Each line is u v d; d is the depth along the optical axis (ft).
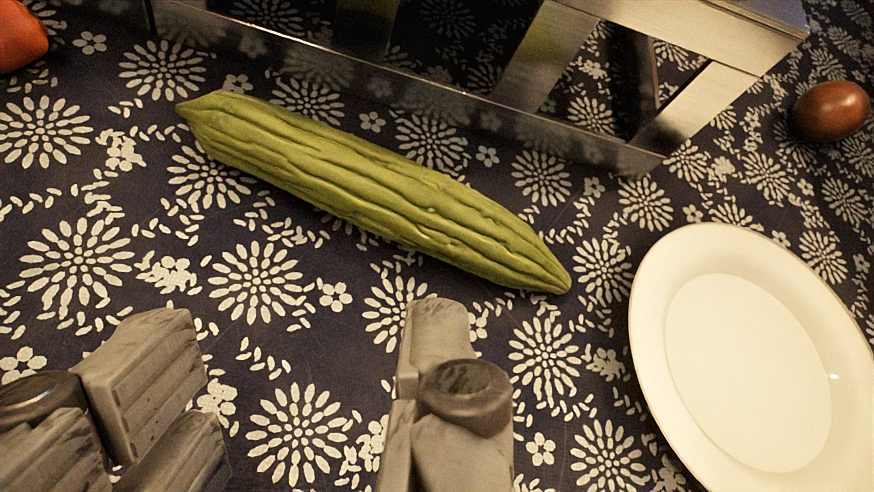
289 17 0.938
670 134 0.894
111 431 0.307
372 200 0.704
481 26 1.083
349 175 0.697
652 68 1.052
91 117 0.747
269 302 0.708
